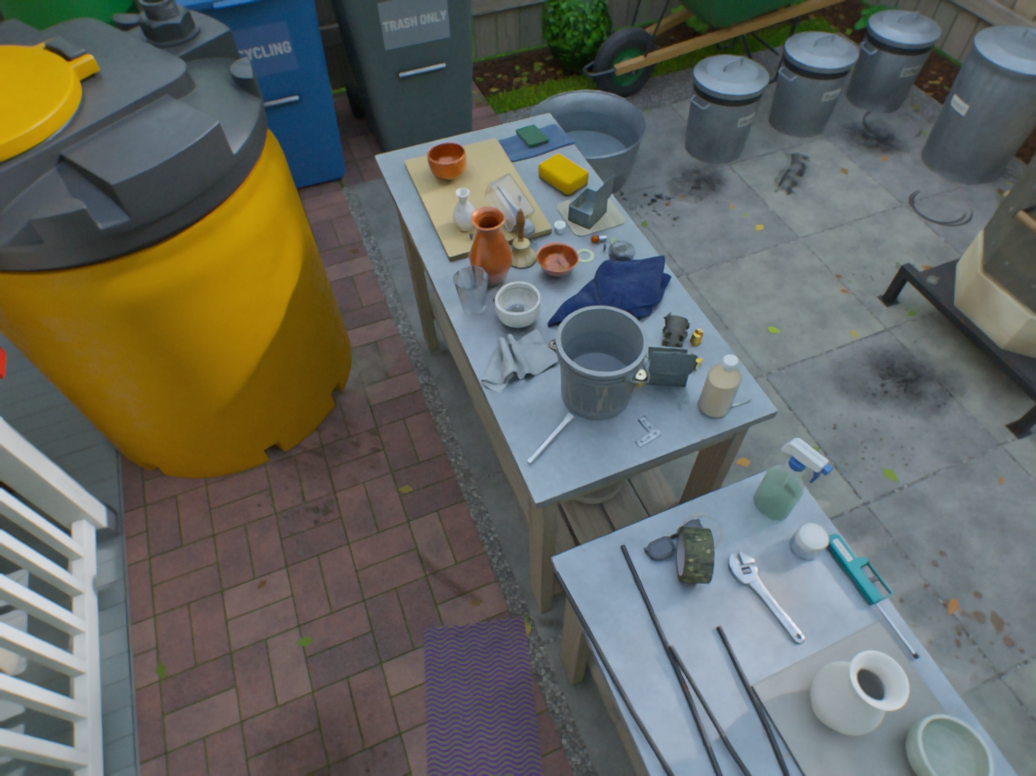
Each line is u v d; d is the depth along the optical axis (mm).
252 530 2262
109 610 2110
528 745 1873
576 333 1476
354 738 1888
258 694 1958
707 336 1631
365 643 2041
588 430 1474
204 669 2001
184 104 1654
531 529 1723
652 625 1323
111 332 1749
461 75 3159
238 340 1974
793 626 1311
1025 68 2852
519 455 1438
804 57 3259
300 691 1963
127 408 2017
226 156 1666
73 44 1782
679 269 2982
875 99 3629
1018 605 2092
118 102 1616
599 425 1482
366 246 3089
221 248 1770
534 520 1633
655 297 1665
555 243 1763
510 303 1675
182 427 2121
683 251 3050
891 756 1175
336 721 1914
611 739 1881
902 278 2728
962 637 2037
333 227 3170
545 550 1680
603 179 3157
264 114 1884
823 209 3214
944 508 2288
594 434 1468
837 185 3320
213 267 1772
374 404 2565
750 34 4207
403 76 3024
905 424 2490
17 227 1497
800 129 3518
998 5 3601
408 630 2065
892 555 2192
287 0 2613
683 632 1315
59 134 1539
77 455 2444
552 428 1478
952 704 1234
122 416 2059
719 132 3274
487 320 1667
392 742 1882
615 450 1444
